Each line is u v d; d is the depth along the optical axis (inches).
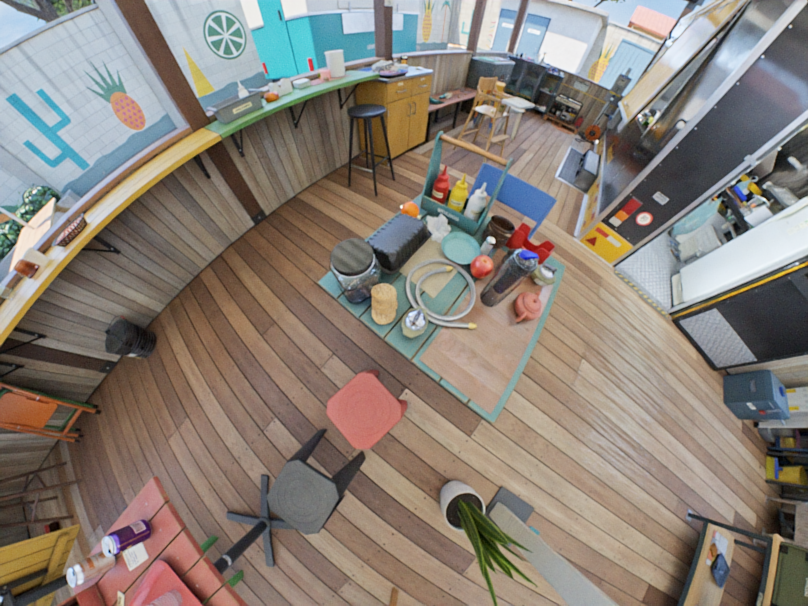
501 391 20.59
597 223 58.48
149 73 82.52
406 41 122.65
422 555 31.69
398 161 87.27
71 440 32.20
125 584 9.02
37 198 59.81
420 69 60.81
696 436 35.26
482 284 26.12
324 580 28.82
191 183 44.45
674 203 36.07
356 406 30.44
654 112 72.30
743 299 29.40
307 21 71.56
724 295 35.07
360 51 105.66
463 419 44.58
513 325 23.74
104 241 32.63
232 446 40.95
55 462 30.40
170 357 49.71
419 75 59.21
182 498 34.02
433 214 31.45
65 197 74.78
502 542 18.04
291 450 41.50
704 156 24.43
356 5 78.27
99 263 33.70
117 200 26.41
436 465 40.43
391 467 40.43
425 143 96.01
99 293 36.34
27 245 37.81
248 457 40.16
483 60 86.93
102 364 43.04
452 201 28.59
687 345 48.70
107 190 28.17
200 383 47.07
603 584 23.40
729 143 18.88
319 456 41.22
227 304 57.26
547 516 33.39
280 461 40.30
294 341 52.66
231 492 36.18
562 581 14.09
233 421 43.54
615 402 43.41
